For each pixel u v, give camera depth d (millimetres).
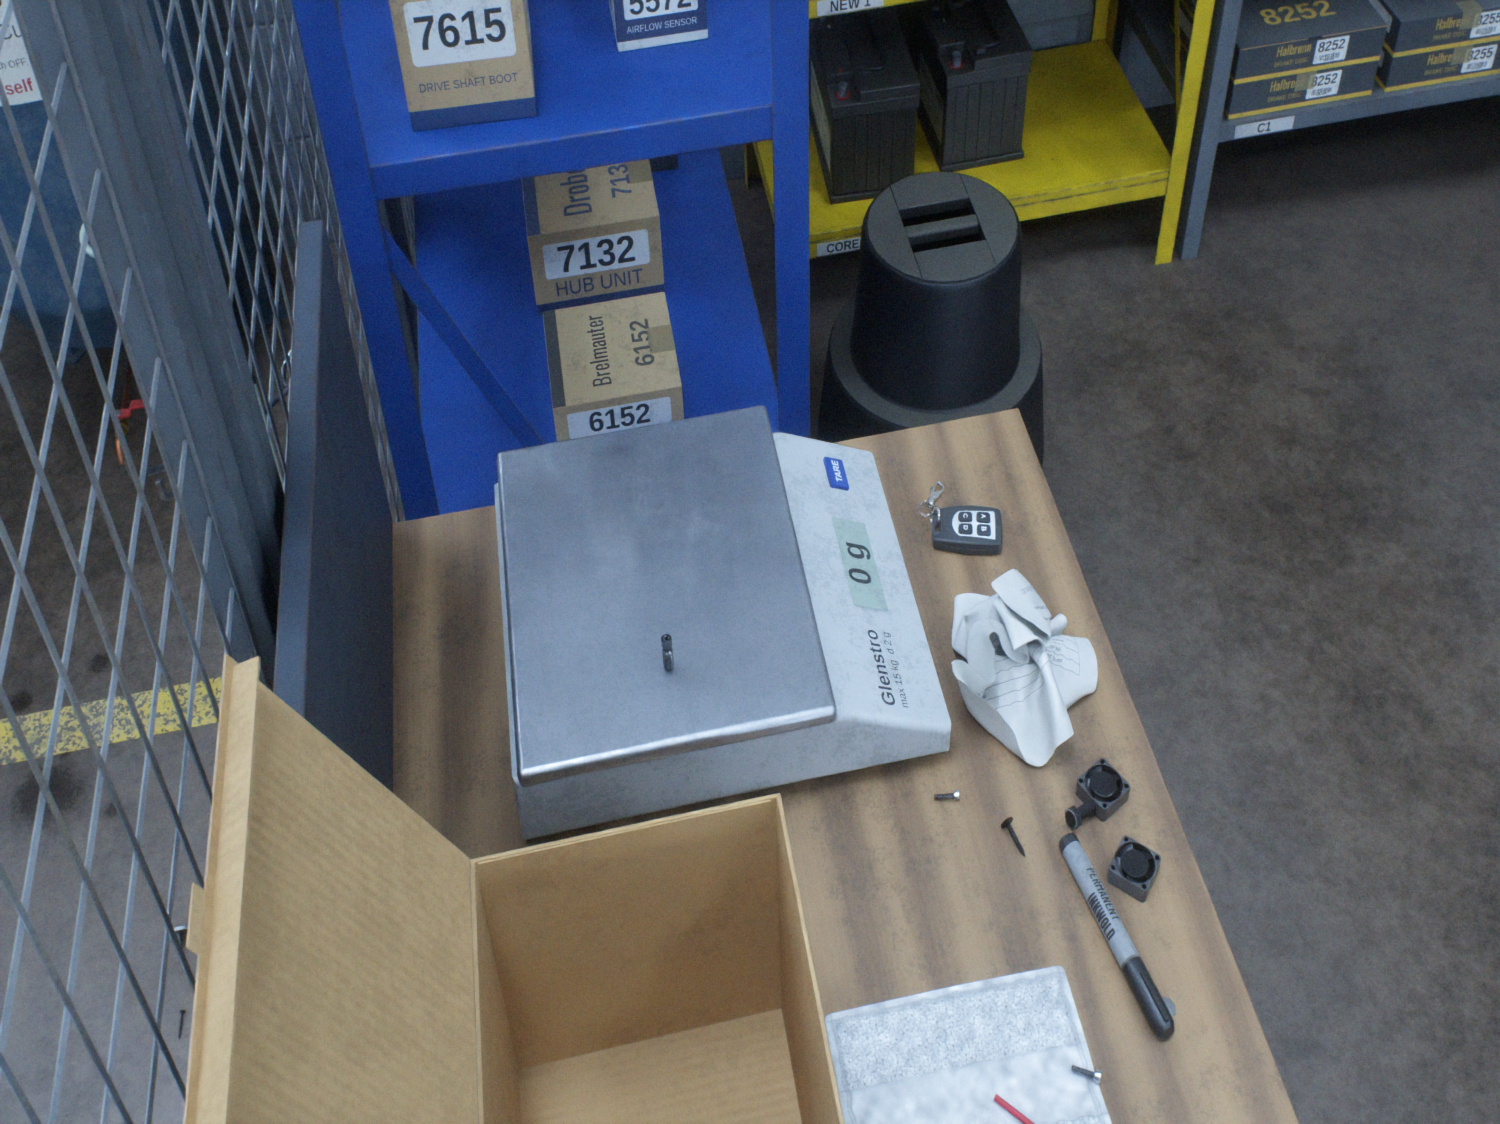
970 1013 1031
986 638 1157
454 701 1218
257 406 981
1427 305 2923
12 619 600
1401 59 2886
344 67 1291
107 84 767
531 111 1388
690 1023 1028
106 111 772
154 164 830
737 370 1836
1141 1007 1027
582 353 1751
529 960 953
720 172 2091
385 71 1447
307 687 885
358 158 1341
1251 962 2092
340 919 755
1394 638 2429
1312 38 2816
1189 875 1096
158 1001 730
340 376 1148
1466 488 2624
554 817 1107
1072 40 3239
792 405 1592
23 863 2269
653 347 1752
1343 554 2542
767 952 997
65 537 664
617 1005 999
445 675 1235
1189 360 2854
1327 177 3186
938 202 2488
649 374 1724
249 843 717
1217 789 2266
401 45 1334
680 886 939
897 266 2389
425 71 1351
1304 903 2145
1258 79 2850
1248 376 2820
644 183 1905
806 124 1404
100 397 2906
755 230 3159
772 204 2930
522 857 892
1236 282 2989
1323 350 2856
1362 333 2881
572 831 1138
